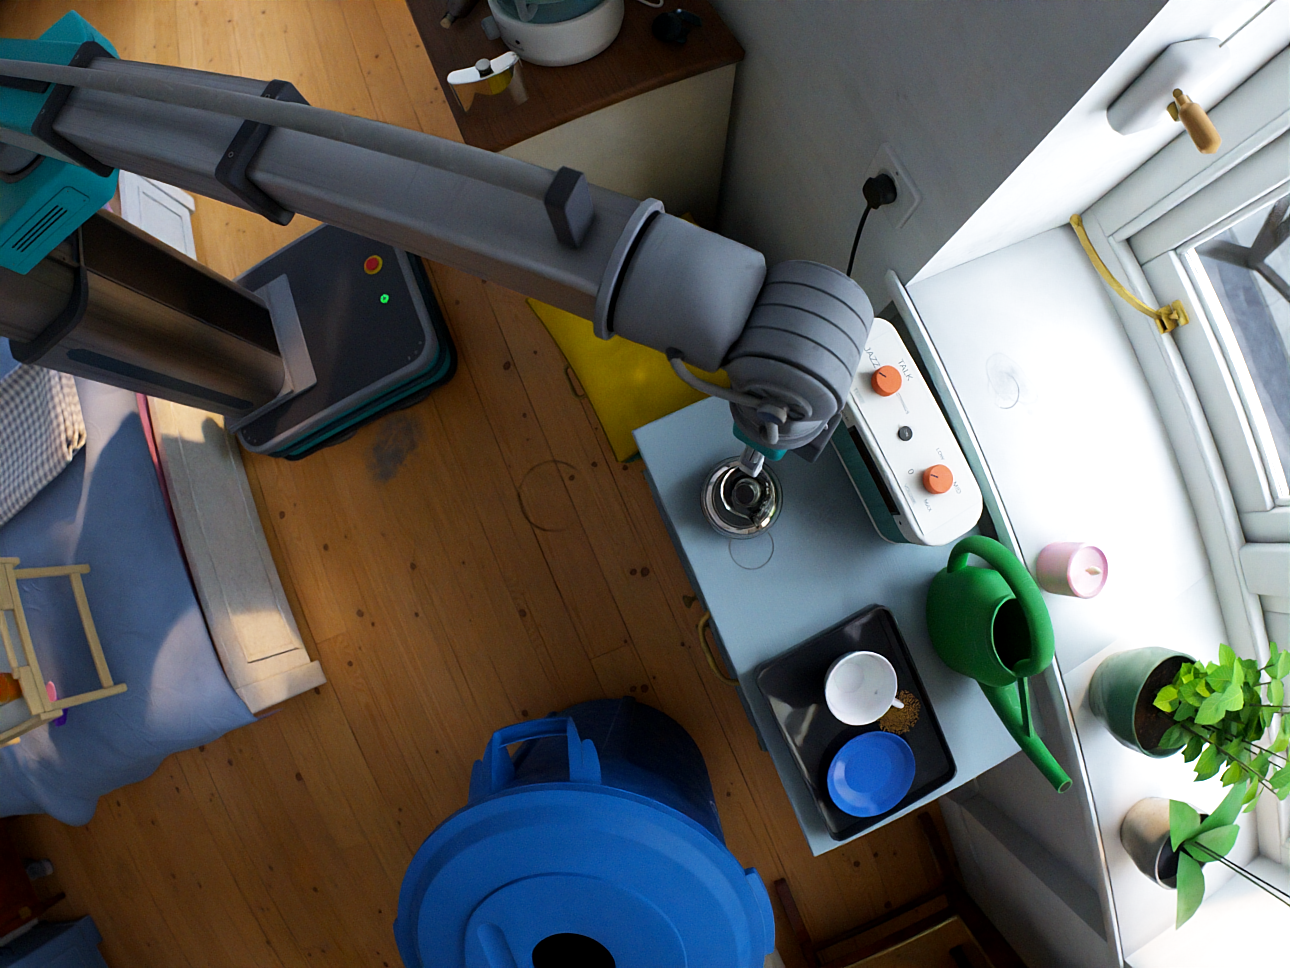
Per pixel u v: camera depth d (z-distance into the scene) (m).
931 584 0.748
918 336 0.737
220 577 1.335
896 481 0.638
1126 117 0.342
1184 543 0.681
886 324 0.651
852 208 0.774
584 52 0.749
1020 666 0.590
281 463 1.650
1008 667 0.670
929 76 0.483
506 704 1.556
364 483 1.626
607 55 0.780
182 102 0.301
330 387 1.368
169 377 1.028
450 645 1.578
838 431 0.726
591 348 1.113
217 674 1.161
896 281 0.738
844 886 1.452
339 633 1.601
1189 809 0.543
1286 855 0.559
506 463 1.602
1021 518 0.705
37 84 0.347
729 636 0.770
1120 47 0.277
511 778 0.995
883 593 0.760
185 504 1.310
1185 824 0.543
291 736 1.590
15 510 1.081
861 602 0.761
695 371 1.082
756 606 0.771
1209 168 0.461
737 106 0.962
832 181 0.789
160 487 1.215
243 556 1.469
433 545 1.600
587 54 0.758
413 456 1.621
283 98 0.334
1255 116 0.375
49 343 0.735
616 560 1.564
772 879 1.470
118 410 1.160
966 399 0.721
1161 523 0.686
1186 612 0.673
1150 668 0.565
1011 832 1.108
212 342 1.085
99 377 0.895
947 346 0.728
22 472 1.079
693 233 0.311
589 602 1.561
